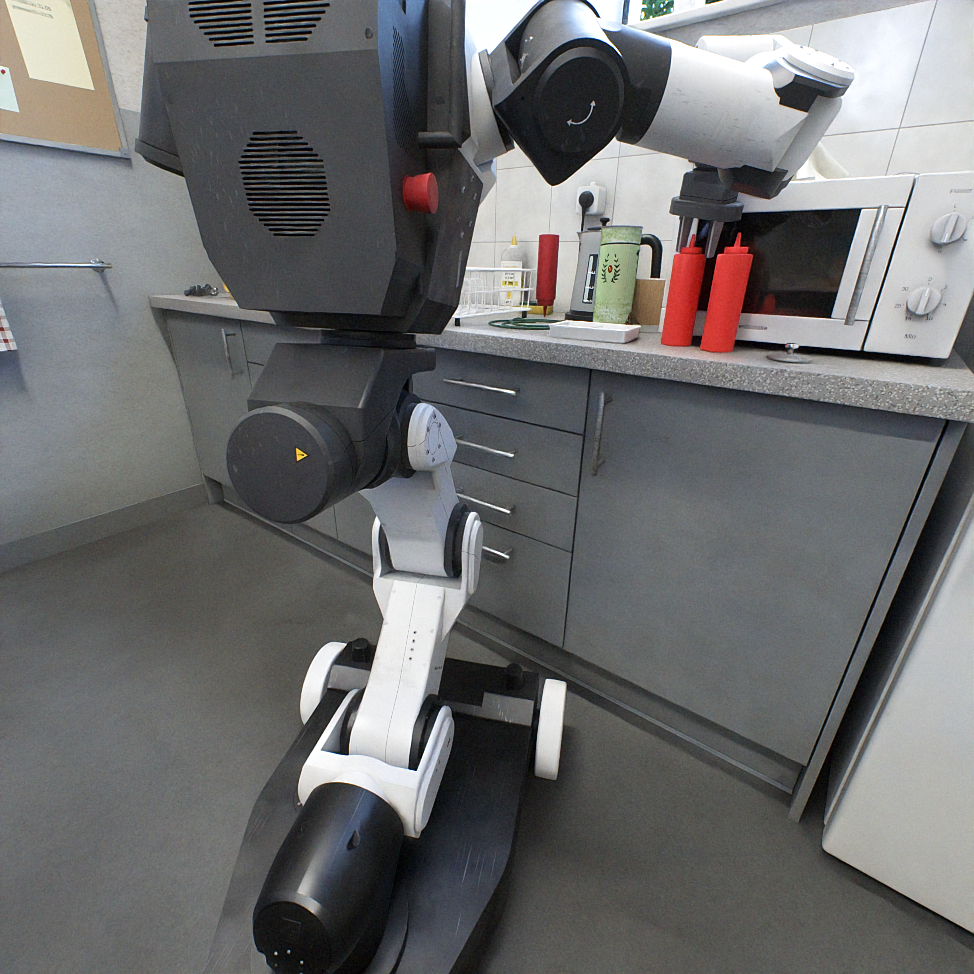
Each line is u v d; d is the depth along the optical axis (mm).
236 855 958
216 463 2130
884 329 814
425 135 464
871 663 1023
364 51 378
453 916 732
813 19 1042
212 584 1751
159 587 1729
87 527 1970
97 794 1061
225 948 693
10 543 1793
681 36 1181
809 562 859
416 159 468
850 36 1013
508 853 811
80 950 823
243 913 730
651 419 943
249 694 1312
